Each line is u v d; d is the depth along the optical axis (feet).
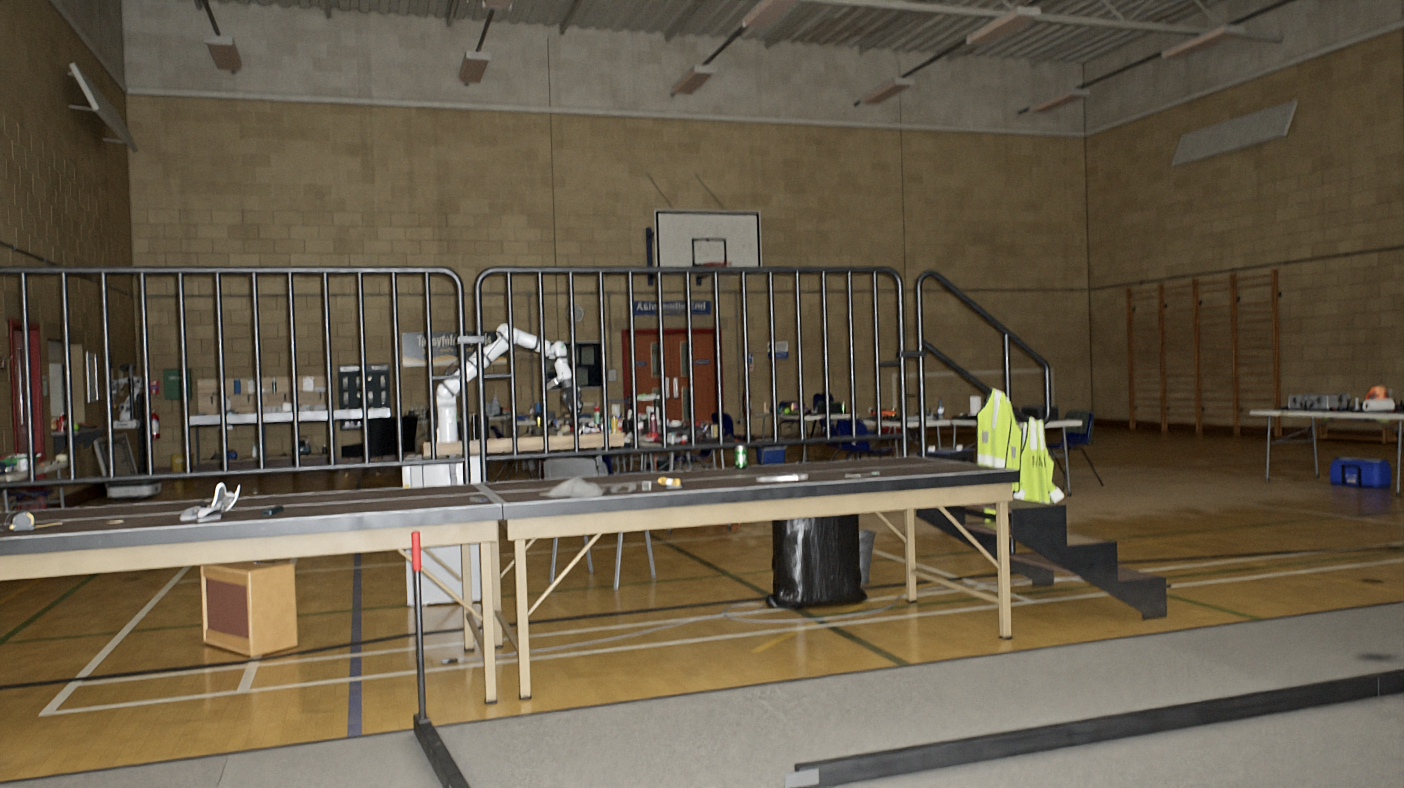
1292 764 10.892
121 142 51.979
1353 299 52.108
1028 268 69.425
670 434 33.753
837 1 47.688
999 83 68.648
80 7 44.977
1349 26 51.763
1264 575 20.470
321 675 15.563
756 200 63.546
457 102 58.124
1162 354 64.079
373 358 56.870
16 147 35.633
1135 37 65.400
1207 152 59.064
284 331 55.493
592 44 60.409
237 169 54.740
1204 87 60.679
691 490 14.804
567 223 60.043
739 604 19.446
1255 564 21.591
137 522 13.213
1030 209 69.439
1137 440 56.924
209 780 11.450
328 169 56.101
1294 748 11.336
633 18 59.419
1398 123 49.530
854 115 65.490
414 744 12.384
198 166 54.176
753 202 63.488
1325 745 11.393
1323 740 11.543
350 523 13.250
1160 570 21.313
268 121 55.179
